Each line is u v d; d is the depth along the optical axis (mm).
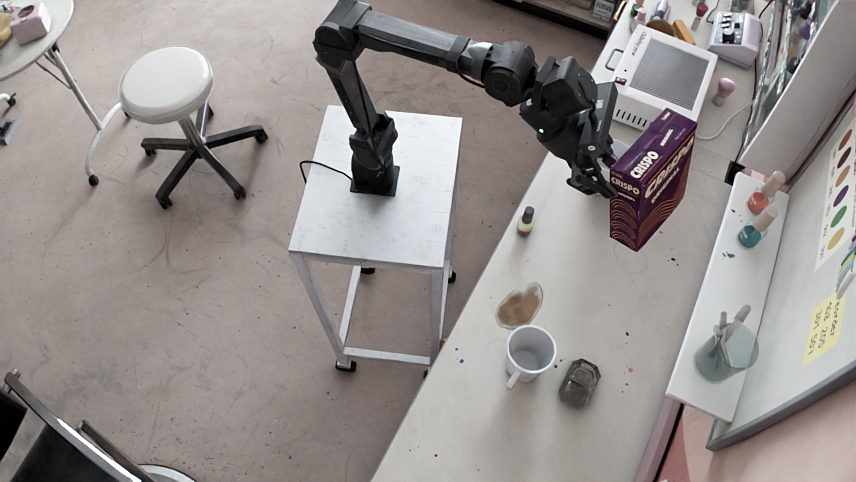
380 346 2003
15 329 2025
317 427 1875
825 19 677
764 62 1064
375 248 1188
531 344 1064
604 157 986
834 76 732
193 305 2079
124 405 1904
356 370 1964
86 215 2264
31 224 2247
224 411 1899
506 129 2457
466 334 1120
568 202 1264
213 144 2291
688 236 1222
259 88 2573
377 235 1203
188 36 2743
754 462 607
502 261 1196
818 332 564
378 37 874
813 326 585
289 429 1872
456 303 2078
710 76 1325
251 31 2750
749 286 795
